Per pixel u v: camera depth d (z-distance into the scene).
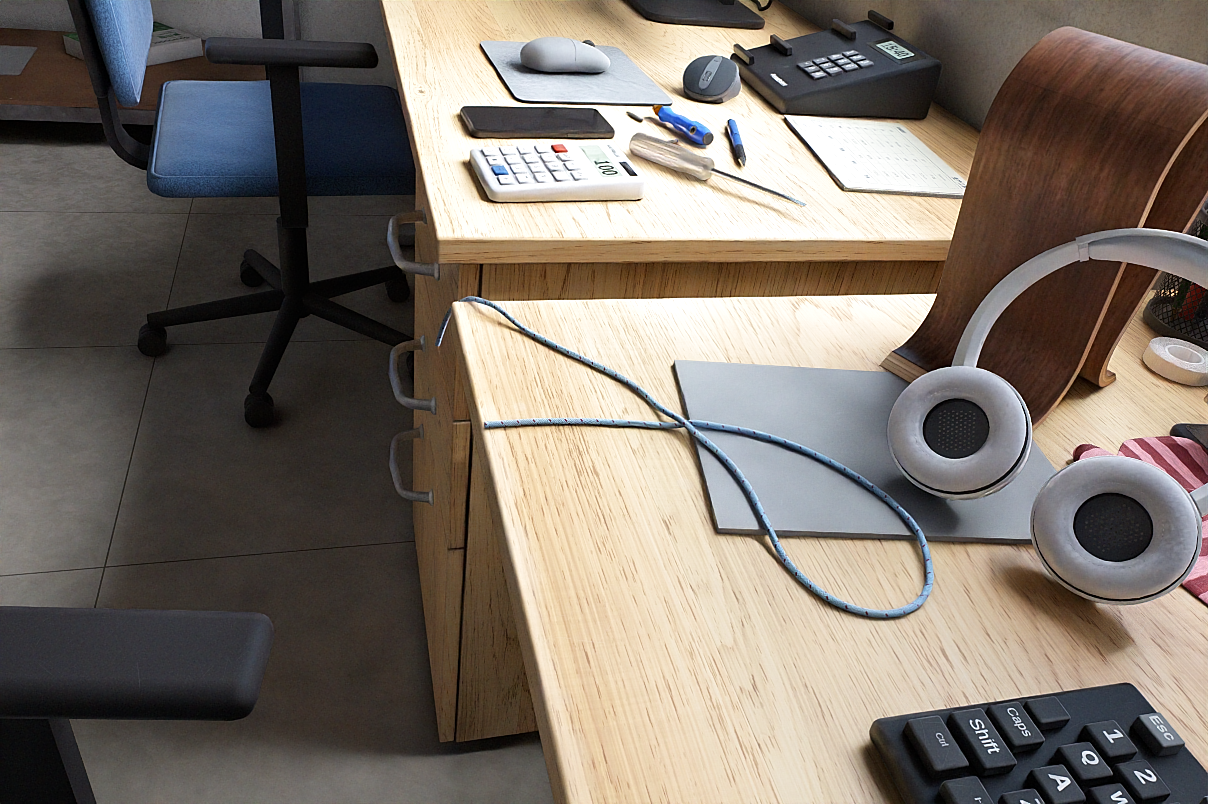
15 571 1.334
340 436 1.665
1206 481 0.588
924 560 0.496
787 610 0.458
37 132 2.570
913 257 0.869
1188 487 0.581
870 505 0.526
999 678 0.439
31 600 1.297
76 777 0.524
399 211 2.444
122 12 1.300
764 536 0.500
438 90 1.033
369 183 1.502
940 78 1.228
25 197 2.255
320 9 3.010
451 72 1.092
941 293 0.651
